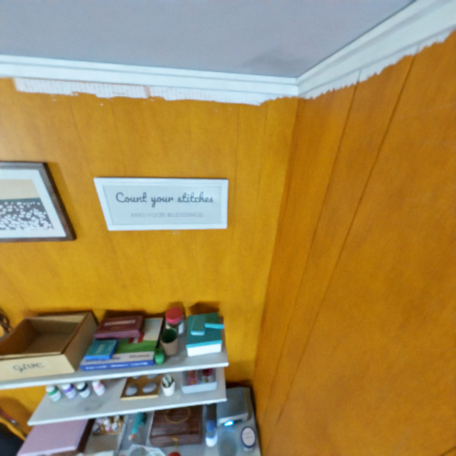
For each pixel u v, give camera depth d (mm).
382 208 286
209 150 569
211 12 245
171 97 497
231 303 893
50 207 577
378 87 288
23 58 413
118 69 439
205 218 651
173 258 737
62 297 766
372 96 298
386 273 282
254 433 1021
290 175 598
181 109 513
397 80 259
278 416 758
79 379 679
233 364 1148
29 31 310
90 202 601
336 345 398
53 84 459
